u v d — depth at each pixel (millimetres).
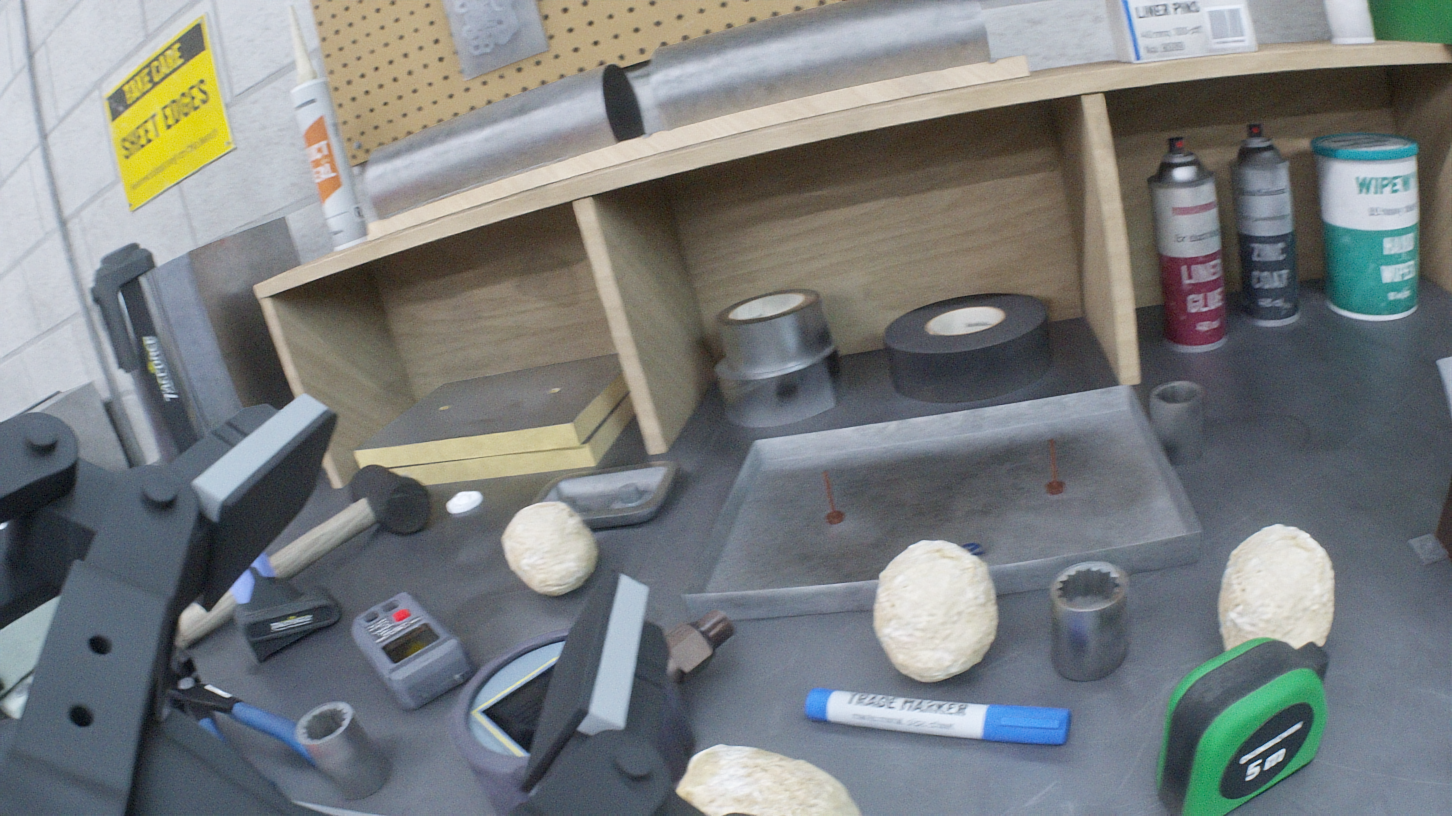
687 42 705
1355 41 503
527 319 980
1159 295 783
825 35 648
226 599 614
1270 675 228
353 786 380
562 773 84
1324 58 481
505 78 890
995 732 328
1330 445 448
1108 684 343
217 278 821
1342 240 592
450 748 421
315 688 503
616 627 116
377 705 473
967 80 632
